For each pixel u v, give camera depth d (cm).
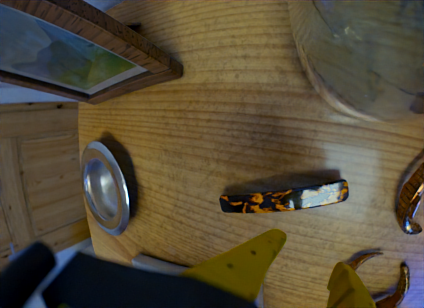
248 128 14.4
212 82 15.2
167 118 17.8
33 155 89.2
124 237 24.5
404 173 9.0
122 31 10.1
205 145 16.3
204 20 14.6
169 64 14.3
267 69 13.0
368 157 10.4
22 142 81.6
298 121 12.5
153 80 16.4
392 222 9.7
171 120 17.6
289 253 14.0
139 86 17.7
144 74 16.0
